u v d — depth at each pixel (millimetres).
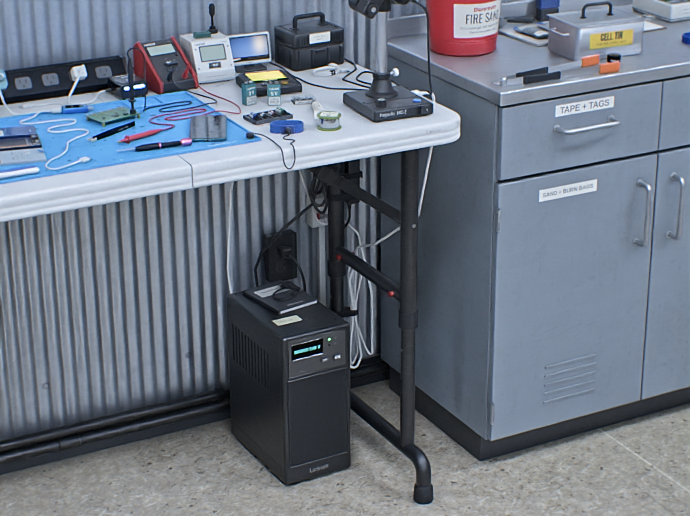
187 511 3471
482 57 3510
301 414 3507
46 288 3536
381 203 3372
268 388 3533
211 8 3418
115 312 3640
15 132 3072
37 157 2918
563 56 3505
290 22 3596
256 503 3500
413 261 3347
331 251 3655
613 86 3384
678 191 3580
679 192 3582
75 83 3270
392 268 3831
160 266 3651
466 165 3434
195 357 3781
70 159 2922
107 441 3728
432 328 3707
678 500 3498
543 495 3522
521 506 3479
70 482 3591
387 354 3939
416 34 3702
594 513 3450
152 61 3338
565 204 3438
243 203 3697
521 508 3472
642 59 3483
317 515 3451
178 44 3387
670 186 3563
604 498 3508
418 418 3862
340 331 3486
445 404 3718
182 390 3796
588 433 3785
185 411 3773
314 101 3211
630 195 3517
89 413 3690
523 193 3374
